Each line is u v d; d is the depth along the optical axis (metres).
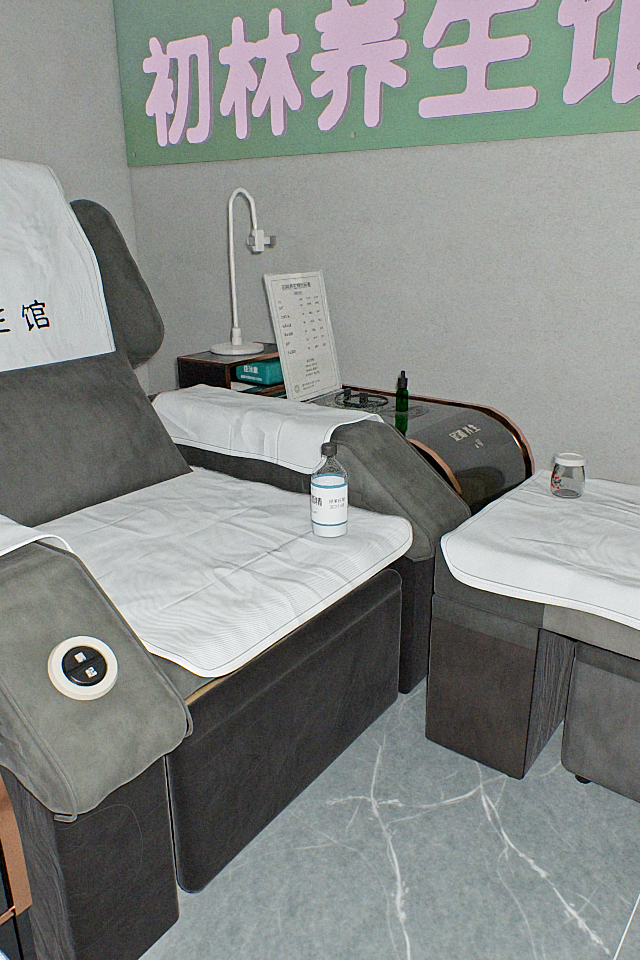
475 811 1.150
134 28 2.523
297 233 2.359
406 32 1.949
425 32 1.904
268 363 1.883
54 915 0.814
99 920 0.818
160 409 1.552
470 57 1.852
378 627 1.230
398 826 1.122
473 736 1.208
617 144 1.729
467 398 2.151
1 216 1.378
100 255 1.598
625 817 1.137
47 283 1.419
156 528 1.204
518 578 1.054
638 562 1.054
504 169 1.904
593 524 1.187
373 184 2.146
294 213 2.344
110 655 0.788
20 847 0.710
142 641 0.884
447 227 2.043
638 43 1.624
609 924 0.965
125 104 2.648
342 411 1.438
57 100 2.465
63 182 2.542
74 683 0.752
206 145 2.472
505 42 1.792
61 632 0.784
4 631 0.753
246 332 2.612
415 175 2.058
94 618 0.815
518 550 1.097
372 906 0.991
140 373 2.977
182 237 2.675
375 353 2.303
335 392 1.858
